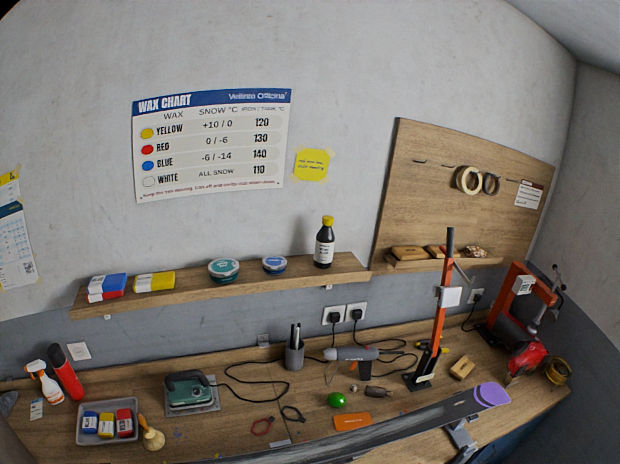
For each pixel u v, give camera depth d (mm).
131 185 718
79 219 702
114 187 699
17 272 675
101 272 836
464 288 1464
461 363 1321
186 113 649
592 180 992
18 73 279
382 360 1337
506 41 677
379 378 1262
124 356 1063
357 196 992
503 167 1053
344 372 1267
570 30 469
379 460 991
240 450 963
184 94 611
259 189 874
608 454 1025
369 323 1391
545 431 1472
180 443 942
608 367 1073
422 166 964
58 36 285
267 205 916
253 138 764
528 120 943
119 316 956
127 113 581
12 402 831
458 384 1274
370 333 1388
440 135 901
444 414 984
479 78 788
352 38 632
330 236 943
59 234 694
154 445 897
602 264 1058
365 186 976
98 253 795
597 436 1113
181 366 1154
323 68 682
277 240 1004
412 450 1028
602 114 773
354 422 1088
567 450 1302
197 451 933
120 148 637
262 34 564
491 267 1409
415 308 1431
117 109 560
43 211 624
